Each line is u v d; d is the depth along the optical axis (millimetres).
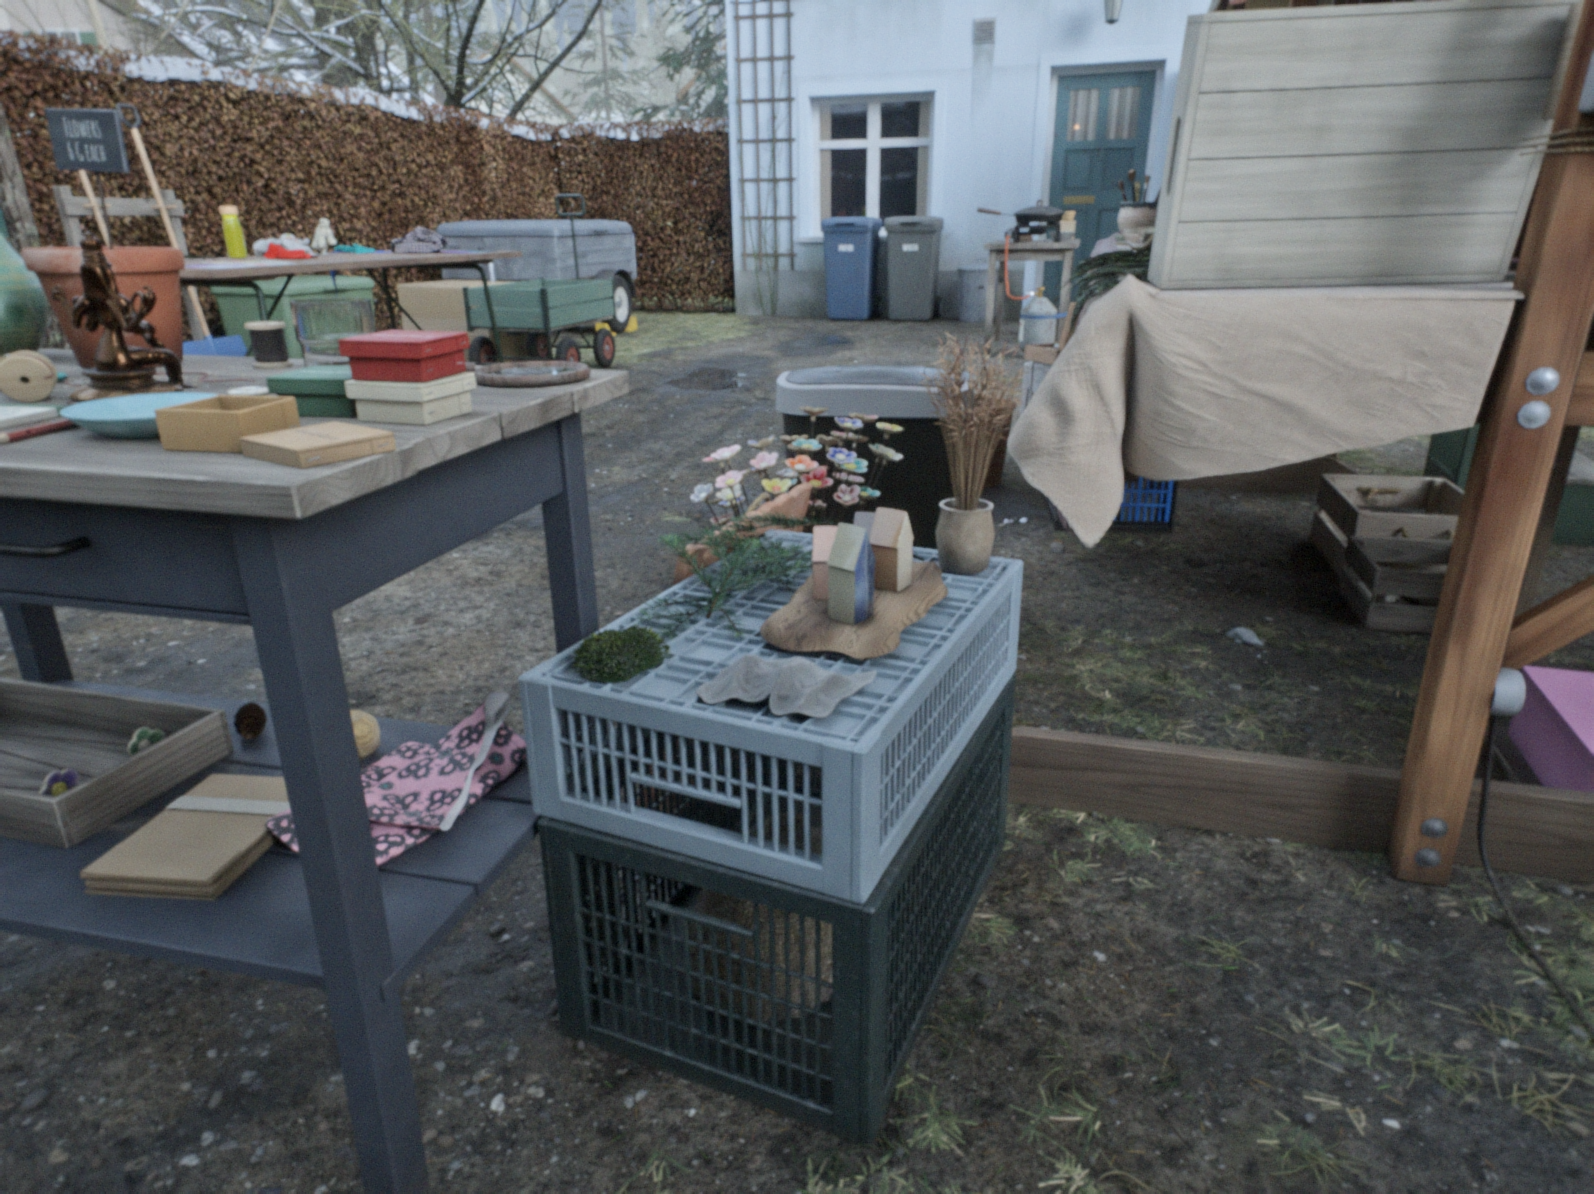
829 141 9550
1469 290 1284
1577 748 1610
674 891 1457
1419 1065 1200
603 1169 1076
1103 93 8846
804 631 1140
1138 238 2172
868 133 9436
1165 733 1943
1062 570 2828
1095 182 9085
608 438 4584
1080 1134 1110
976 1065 1197
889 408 2215
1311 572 2788
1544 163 1238
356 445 767
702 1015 1138
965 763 1272
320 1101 1166
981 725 1342
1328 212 1351
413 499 920
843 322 9344
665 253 10242
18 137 5287
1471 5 1241
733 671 1051
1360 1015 1271
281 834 1107
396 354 869
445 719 2031
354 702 2109
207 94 6279
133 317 958
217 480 715
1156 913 1450
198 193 6485
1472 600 1364
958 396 1283
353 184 7585
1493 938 1403
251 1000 1316
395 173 8238
